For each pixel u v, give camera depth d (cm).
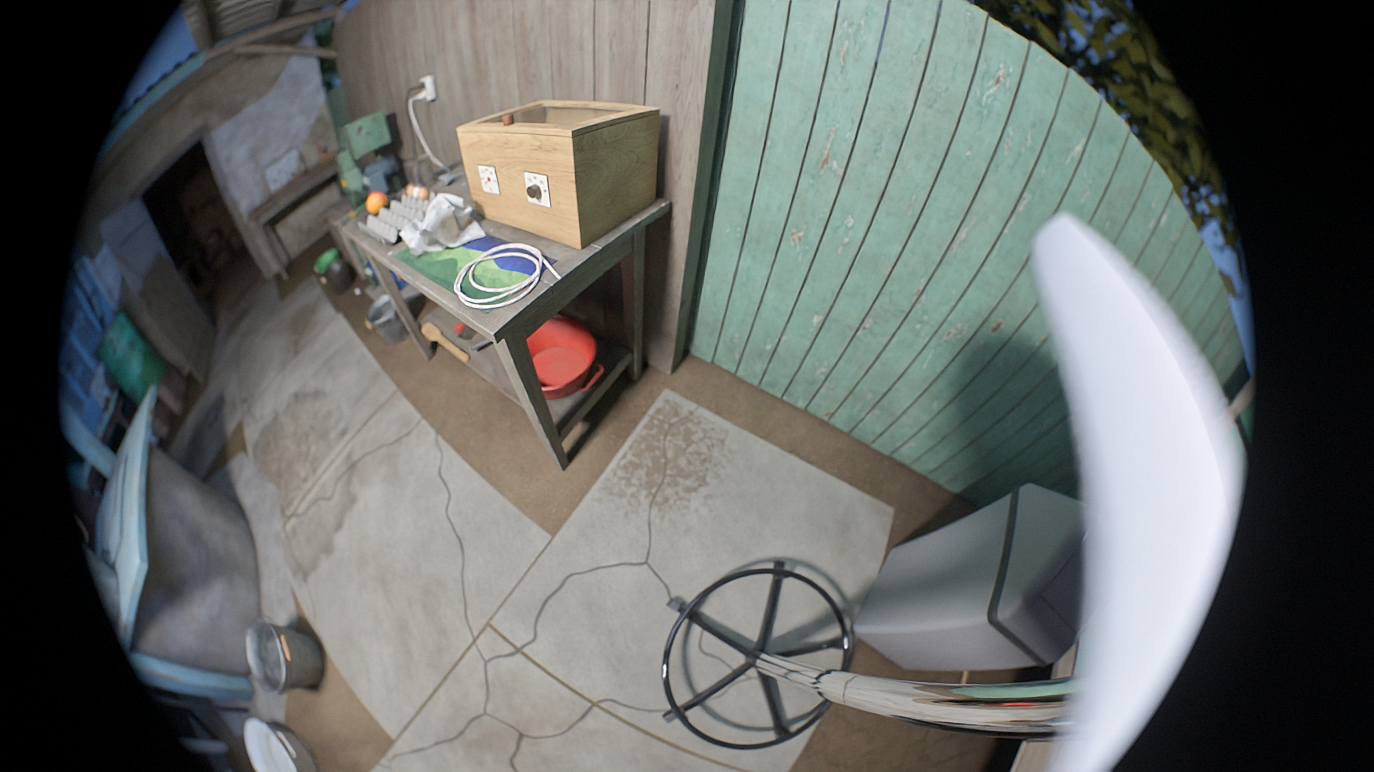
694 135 69.6
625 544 101.9
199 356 108.8
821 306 99.1
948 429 95.0
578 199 59.2
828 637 81.7
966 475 100.2
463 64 79.2
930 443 103.9
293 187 156.7
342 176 108.2
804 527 106.5
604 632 83.9
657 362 141.8
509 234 72.0
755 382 139.6
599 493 112.1
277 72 87.4
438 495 105.0
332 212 153.1
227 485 78.1
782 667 55.1
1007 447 80.4
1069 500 30.1
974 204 51.4
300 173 173.9
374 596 76.8
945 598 52.2
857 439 126.5
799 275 96.5
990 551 47.5
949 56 32.4
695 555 100.7
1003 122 33.8
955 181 51.5
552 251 67.4
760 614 88.4
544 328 118.6
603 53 62.0
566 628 83.5
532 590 89.8
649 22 51.6
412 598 80.4
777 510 110.5
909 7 29.5
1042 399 62.2
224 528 52.3
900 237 70.1
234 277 210.7
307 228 218.8
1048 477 70.7
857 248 79.9
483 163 63.7
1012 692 9.0
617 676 75.3
